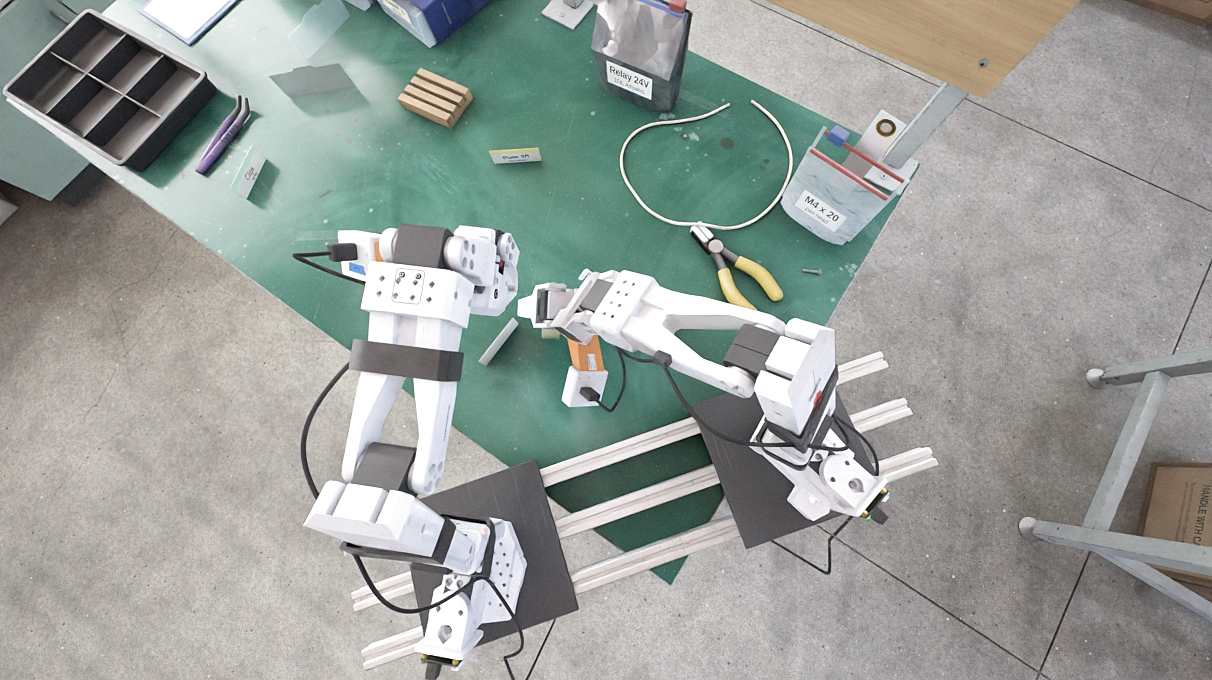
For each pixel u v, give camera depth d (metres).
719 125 0.590
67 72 0.656
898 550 1.149
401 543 0.228
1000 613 1.105
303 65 0.644
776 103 0.594
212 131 0.623
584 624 1.139
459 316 0.257
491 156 0.576
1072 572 1.120
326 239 0.575
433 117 0.600
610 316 0.319
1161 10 1.498
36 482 1.287
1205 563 0.778
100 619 1.192
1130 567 0.968
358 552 0.265
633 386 0.512
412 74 0.631
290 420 1.299
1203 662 1.063
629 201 0.569
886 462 0.462
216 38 0.663
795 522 0.446
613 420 0.504
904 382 1.249
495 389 0.518
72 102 0.627
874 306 1.305
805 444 0.275
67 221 1.493
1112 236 1.325
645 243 0.554
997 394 1.231
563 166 0.585
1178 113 1.412
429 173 0.592
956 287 1.308
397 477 0.242
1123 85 1.444
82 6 1.245
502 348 0.530
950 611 1.111
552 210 0.571
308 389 1.318
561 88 0.615
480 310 0.328
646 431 0.500
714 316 0.289
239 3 0.677
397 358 0.248
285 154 0.608
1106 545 0.939
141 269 1.438
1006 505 1.163
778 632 1.116
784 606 1.129
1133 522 1.141
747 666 1.102
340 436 1.281
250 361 1.347
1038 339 1.262
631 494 0.465
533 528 0.455
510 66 0.628
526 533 0.454
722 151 0.581
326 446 1.276
